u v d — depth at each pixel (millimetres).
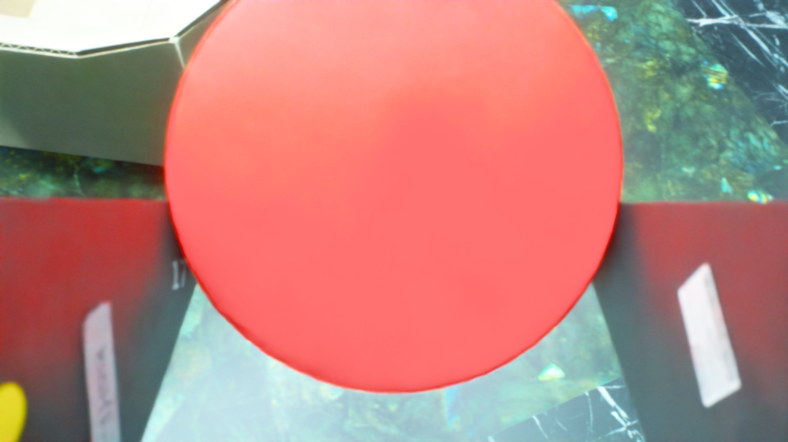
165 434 384
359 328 109
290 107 106
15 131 444
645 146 488
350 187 107
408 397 400
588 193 105
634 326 103
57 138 445
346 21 104
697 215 81
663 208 92
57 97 399
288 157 107
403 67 104
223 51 105
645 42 533
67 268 75
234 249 109
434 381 110
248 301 110
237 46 105
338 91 105
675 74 519
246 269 109
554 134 104
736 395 72
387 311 109
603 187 105
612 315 113
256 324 110
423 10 103
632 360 103
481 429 393
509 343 109
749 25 547
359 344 110
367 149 106
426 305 108
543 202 106
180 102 107
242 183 108
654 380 95
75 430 78
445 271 108
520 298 108
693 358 82
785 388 63
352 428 390
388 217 107
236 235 109
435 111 105
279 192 107
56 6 515
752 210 69
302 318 110
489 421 395
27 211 67
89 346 80
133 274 95
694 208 82
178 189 108
